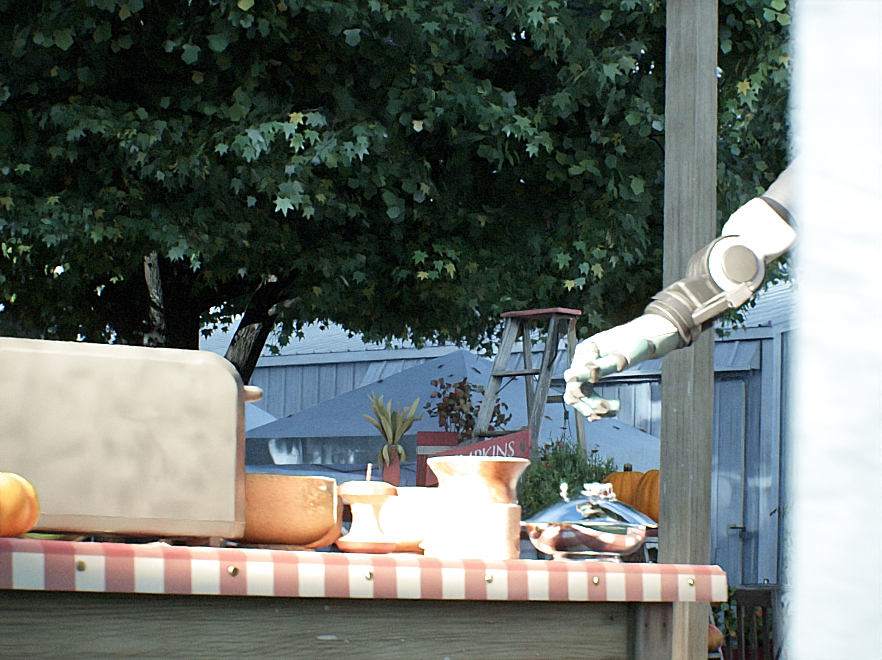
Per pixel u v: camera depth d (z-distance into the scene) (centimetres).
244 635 188.1
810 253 33.7
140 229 1372.7
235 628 187.3
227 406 202.4
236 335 1610.1
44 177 1349.5
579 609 222.6
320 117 1234.5
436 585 199.3
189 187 1429.4
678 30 470.4
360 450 1959.5
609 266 1484.0
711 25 471.7
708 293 241.6
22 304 1607.8
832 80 33.7
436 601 206.6
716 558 2435.6
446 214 1445.6
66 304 1583.3
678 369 461.9
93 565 169.8
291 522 213.3
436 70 1270.8
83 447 196.7
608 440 2027.7
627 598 220.4
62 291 1597.4
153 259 1555.0
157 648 180.6
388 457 1274.6
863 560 32.5
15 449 194.2
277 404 2914.2
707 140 468.1
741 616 1152.8
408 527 237.8
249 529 213.5
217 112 1248.6
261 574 183.2
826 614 32.8
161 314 1588.5
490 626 212.2
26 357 195.8
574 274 1477.9
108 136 1265.9
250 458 2049.1
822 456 33.2
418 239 1471.6
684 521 457.1
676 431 460.7
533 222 1427.4
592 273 1477.2
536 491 1122.4
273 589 184.1
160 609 181.1
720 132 1294.0
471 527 213.5
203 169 1235.9
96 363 198.2
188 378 201.4
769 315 2544.3
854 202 33.3
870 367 32.8
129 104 1325.4
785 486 2434.5
